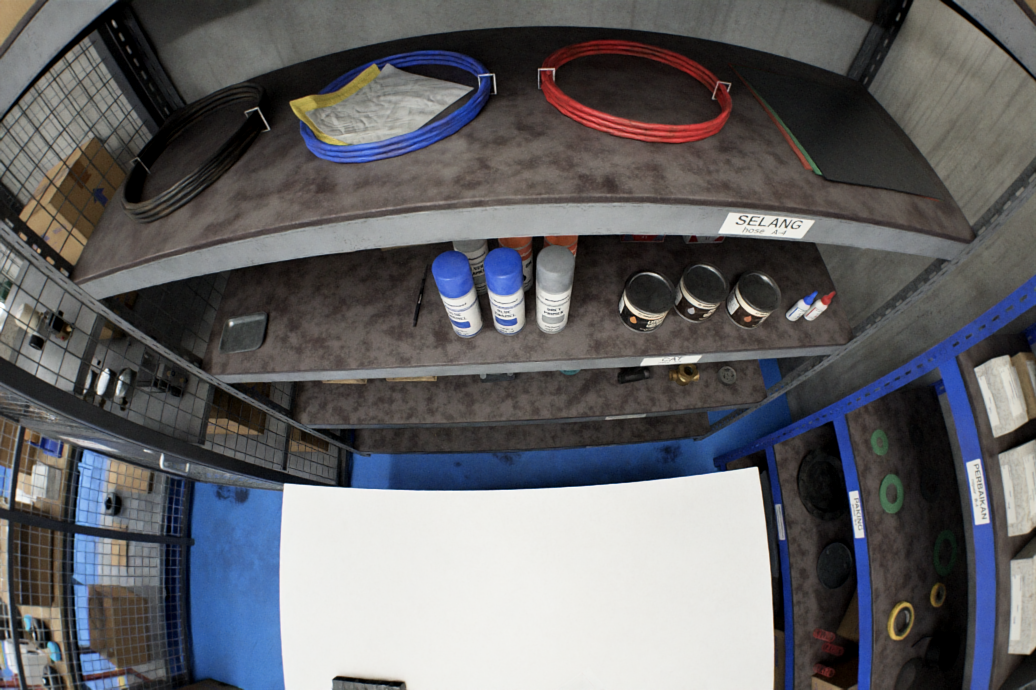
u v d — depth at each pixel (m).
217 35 0.468
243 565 1.488
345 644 0.756
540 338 0.781
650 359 0.787
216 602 1.389
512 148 0.412
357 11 0.517
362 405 1.202
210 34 0.459
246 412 1.129
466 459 1.738
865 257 1.199
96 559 1.364
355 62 0.543
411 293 0.829
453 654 0.760
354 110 0.462
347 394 1.218
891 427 0.834
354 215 0.380
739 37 0.576
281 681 1.253
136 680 0.985
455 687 0.723
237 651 1.290
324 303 0.824
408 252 0.876
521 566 0.852
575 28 0.575
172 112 0.571
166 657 1.073
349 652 0.748
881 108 0.537
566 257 0.616
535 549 0.869
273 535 1.564
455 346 0.776
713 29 0.570
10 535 0.460
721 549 0.850
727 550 0.848
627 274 0.843
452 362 0.762
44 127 0.395
